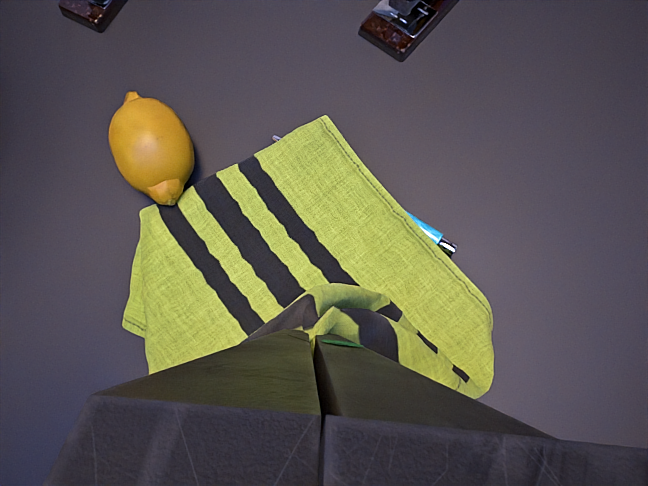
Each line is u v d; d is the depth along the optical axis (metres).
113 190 0.322
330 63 0.335
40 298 0.305
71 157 0.331
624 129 0.304
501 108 0.315
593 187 0.295
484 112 0.315
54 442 0.280
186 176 0.298
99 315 0.299
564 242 0.288
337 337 0.123
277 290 0.289
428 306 0.279
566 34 0.326
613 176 0.296
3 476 0.277
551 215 0.293
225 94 0.335
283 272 0.292
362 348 0.101
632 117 0.306
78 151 0.332
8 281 0.310
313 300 0.141
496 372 0.271
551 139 0.306
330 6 0.348
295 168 0.300
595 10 0.330
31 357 0.295
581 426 0.260
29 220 0.321
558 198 0.295
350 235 0.296
